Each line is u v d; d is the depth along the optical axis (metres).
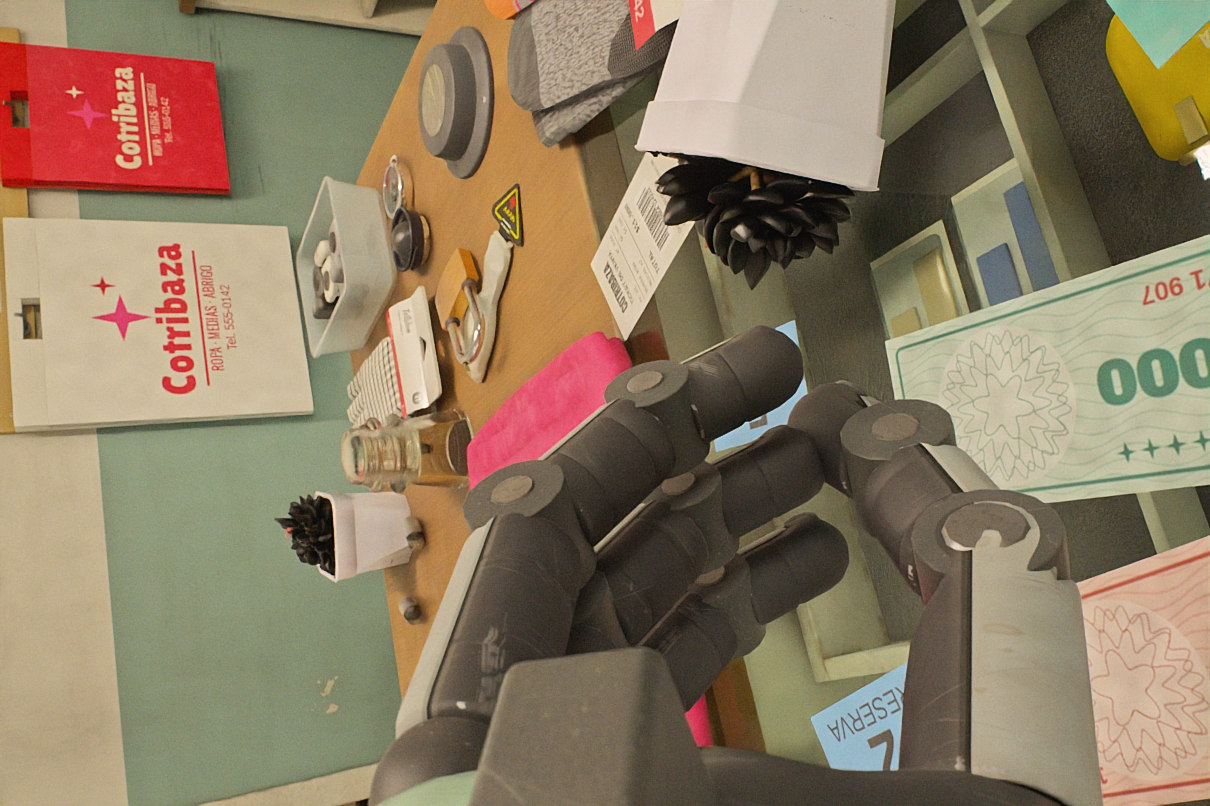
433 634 0.135
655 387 0.173
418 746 0.116
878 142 0.345
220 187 1.988
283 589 1.841
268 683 1.778
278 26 2.236
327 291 0.920
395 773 0.113
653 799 0.071
